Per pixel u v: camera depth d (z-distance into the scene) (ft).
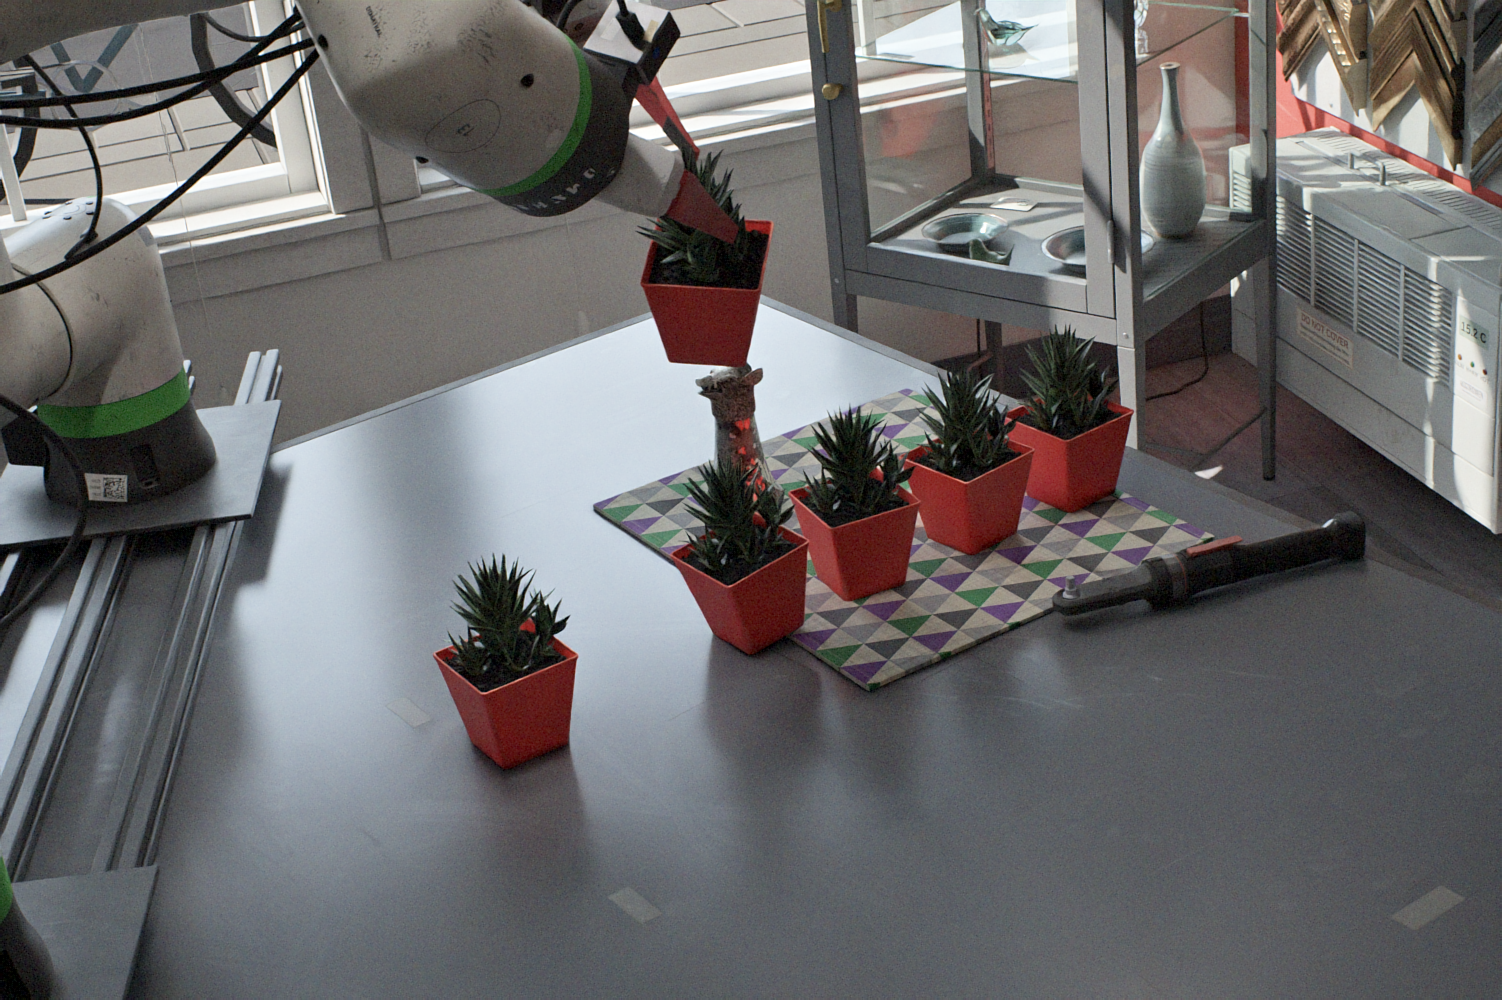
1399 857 4.920
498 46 4.023
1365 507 12.309
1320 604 5.886
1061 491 6.403
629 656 6.009
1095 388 6.415
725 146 12.651
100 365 6.660
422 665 6.078
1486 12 10.865
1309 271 11.979
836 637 5.957
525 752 5.589
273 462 7.322
